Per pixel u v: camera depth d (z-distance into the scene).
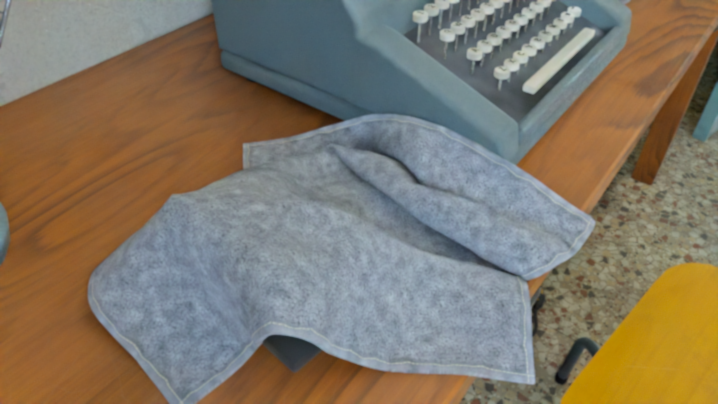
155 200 0.489
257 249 0.319
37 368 0.366
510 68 0.524
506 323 0.383
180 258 0.355
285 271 0.312
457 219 0.426
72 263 0.434
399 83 0.484
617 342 0.709
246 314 0.320
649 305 0.751
